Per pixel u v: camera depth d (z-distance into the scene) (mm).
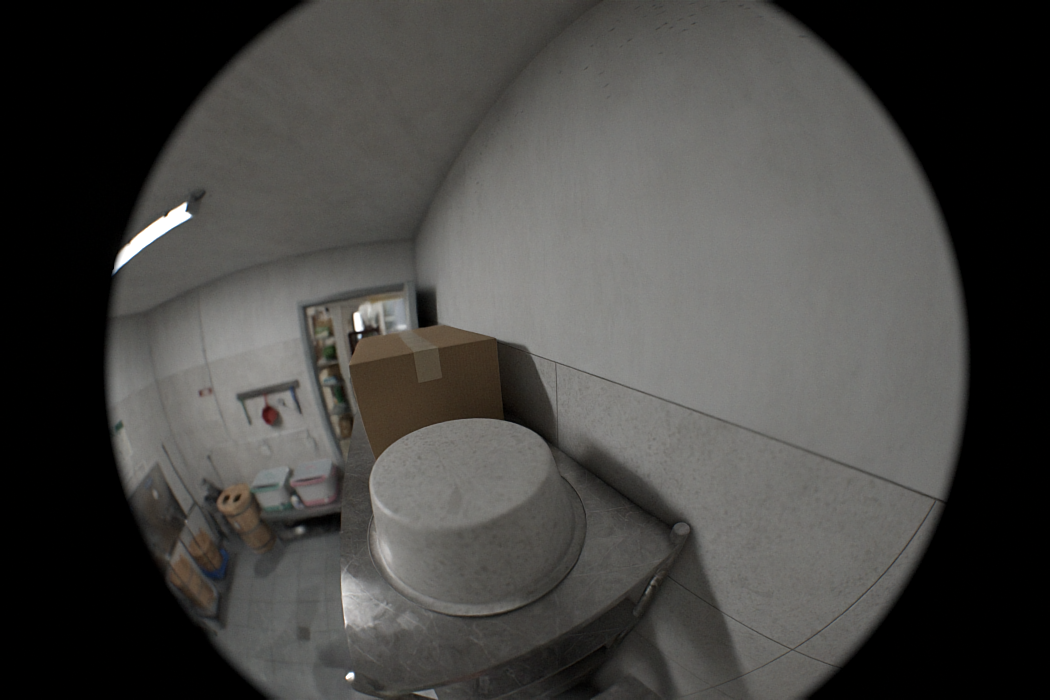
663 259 265
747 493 205
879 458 76
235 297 1185
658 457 317
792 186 118
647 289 294
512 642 162
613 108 242
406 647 136
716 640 196
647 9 98
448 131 602
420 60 264
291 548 1320
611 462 401
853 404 108
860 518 79
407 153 680
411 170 820
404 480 267
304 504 1512
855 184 62
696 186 202
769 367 184
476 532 210
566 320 443
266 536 1191
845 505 100
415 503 232
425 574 203
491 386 563
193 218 278
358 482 401
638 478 353
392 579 220
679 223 234
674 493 297
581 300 401
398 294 5085
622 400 362
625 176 273
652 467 328
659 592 320
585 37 204
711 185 188
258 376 1435
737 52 74
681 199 222
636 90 201
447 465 301
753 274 181
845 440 113
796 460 158
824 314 128
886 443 72
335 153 516
